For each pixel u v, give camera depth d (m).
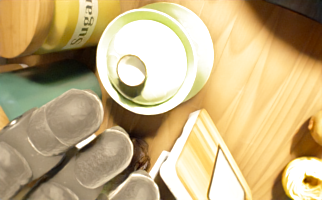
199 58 0.219
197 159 0.177
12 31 0.141
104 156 0.057
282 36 0.195
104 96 0.291
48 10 0.136
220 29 0.213
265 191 0.255
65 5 0.150
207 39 0.208
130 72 0.161
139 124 0.287
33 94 0.183
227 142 0.252
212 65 0.214
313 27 0.182
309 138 0.216
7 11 0.137
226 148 0.247
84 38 0.197
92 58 0.278
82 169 0.057
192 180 0.157
